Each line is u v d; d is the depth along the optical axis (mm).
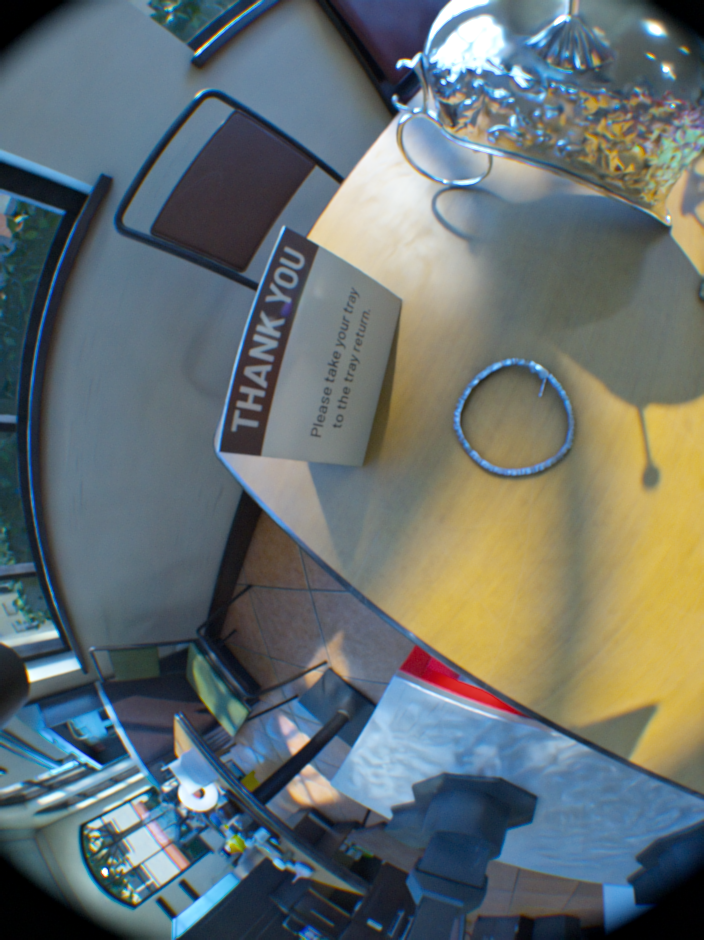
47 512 447
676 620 68
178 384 673
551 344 115
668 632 69
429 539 147
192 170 272
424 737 252
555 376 115
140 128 203
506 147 66
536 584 116
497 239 125
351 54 288
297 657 1144
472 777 203
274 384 119
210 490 963
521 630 116
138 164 259
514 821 145
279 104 340
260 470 213
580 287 103
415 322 153
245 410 113
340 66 312
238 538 1200
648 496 88
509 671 116
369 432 165
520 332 123
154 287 475
